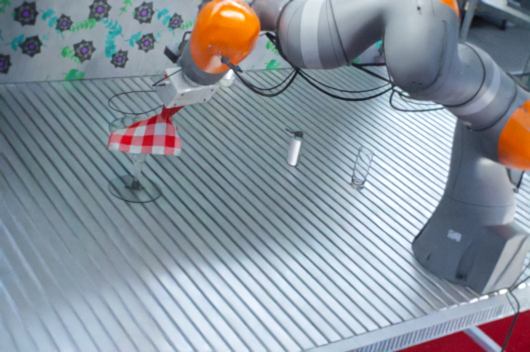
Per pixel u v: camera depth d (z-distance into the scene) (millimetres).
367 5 1558
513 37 7527
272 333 1645
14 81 2435
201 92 1804
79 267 1733
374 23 1568
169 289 1704
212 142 2345
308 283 1818
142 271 1741
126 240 1845
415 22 1501
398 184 2333
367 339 1687
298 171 2287
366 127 2654
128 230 1868
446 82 1531
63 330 1552
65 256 1737
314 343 1647
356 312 1757
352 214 2133
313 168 2320
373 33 1589
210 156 2266
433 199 2292
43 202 1904
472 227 1899
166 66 2700
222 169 2212
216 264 1816
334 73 3041
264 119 2555
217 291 1739
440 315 1811
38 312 1566
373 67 3186
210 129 2418
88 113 2367
